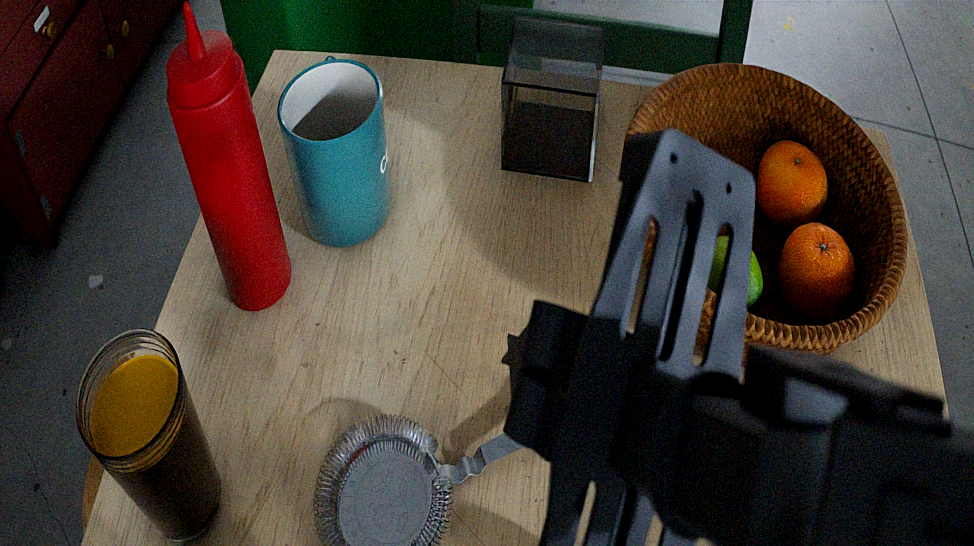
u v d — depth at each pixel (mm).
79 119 1603
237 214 481
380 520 453
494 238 583
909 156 1752
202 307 547
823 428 173
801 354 189
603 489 228
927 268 1543
